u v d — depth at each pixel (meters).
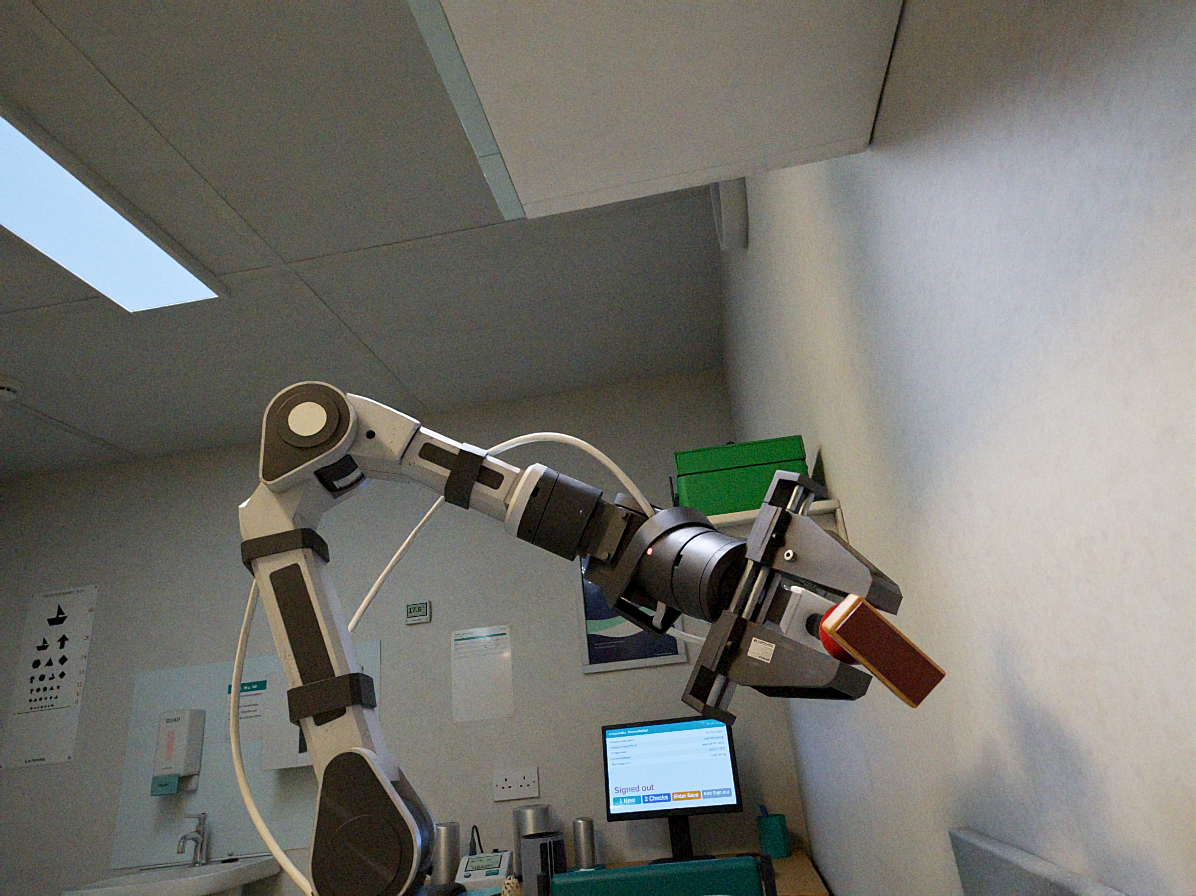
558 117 0.507
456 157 1.704
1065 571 0.359
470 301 2.244
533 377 2.740
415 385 2.711
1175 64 0.240
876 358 0.633
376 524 2.821
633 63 0.473
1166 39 0.242
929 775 0.678
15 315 2.104
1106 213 0.285
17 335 2.202
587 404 2.840
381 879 0.443
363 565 2.774
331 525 2.851
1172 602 0.281
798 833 2.253
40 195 1.669
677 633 0.563
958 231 0.423
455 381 2.711
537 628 2.587
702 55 0.473
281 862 0.527
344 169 1.708
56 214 1.725
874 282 0.605
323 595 0.522
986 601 0.467
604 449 2.767
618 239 2.035
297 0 1.334
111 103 1.494
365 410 0.568
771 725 2.362
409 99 1.547
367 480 0.615
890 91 0.503
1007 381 0.389
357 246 1.961
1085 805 0.380
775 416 1.404
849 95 0.515
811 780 1.831
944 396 0.484
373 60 1.456
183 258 1.901
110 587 2.919
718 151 0.551
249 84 1.483
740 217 1.372
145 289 2.005
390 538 2.792
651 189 0.581
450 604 2.668
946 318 0.460
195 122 1.556
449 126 1.620
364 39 1.414
